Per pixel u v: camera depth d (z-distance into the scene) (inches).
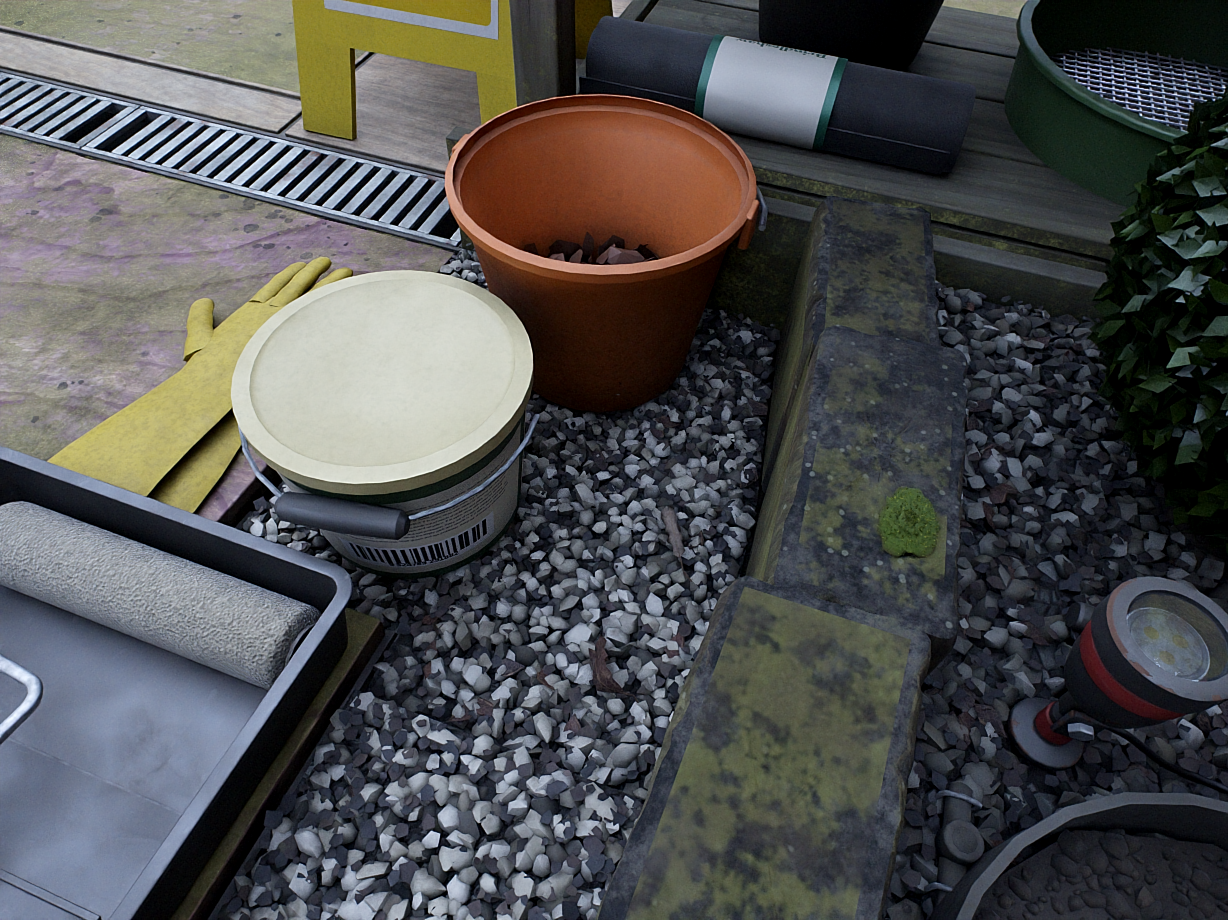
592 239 27.32
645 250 27.21
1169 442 15.39
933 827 15.36
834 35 30.13
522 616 21.78
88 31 42.49
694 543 23.23
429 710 20.28
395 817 17.83
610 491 24.36
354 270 30.79
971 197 27.10
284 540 22.97
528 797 18.18
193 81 39.69
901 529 14.45
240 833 17.17
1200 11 32.25
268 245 31.51
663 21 34.64
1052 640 18.26
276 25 43.50
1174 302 14.68
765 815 10.45
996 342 23.99
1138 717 13.31
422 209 33.70
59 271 29.77
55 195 33.07
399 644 21.34
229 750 15.85
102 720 18.55
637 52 28.20
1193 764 16.25
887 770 10.79
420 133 37.32
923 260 21.80
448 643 21.16
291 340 20.22
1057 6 31.44
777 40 31.82
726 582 22.50
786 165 27.99
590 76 29.03
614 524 23.72
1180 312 14.93
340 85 35.22
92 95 38.61
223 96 38.89
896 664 11.68
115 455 22.88
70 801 17.09
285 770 18.20
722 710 11.39
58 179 33.99
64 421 24.76
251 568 19.74
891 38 30.22
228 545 19.38
